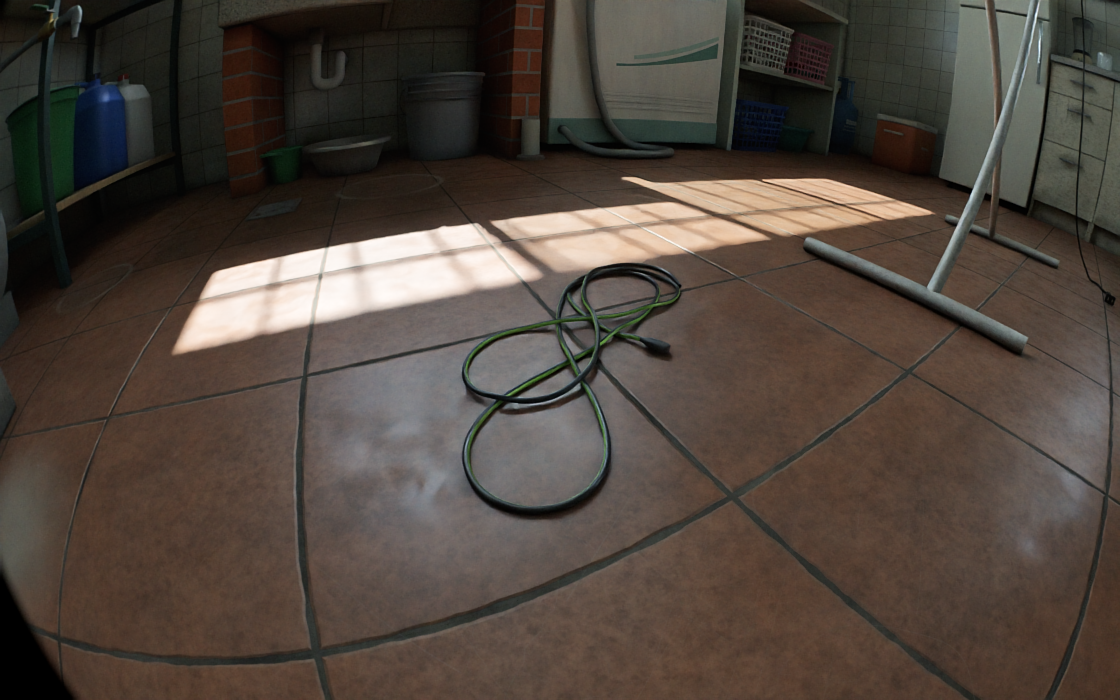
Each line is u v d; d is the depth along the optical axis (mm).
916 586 175
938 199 1505
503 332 392
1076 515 187
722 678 141
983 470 251
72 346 208
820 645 153
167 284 402
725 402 331
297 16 818
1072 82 1246
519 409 306
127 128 604
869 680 130
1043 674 93
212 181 1139
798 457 277
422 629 147
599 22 1392
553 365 360
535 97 1330
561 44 1356
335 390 292
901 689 120
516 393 322
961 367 385
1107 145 1173
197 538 136
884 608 166
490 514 219
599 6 1363
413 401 298
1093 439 258
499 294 471
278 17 764
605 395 330
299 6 761
